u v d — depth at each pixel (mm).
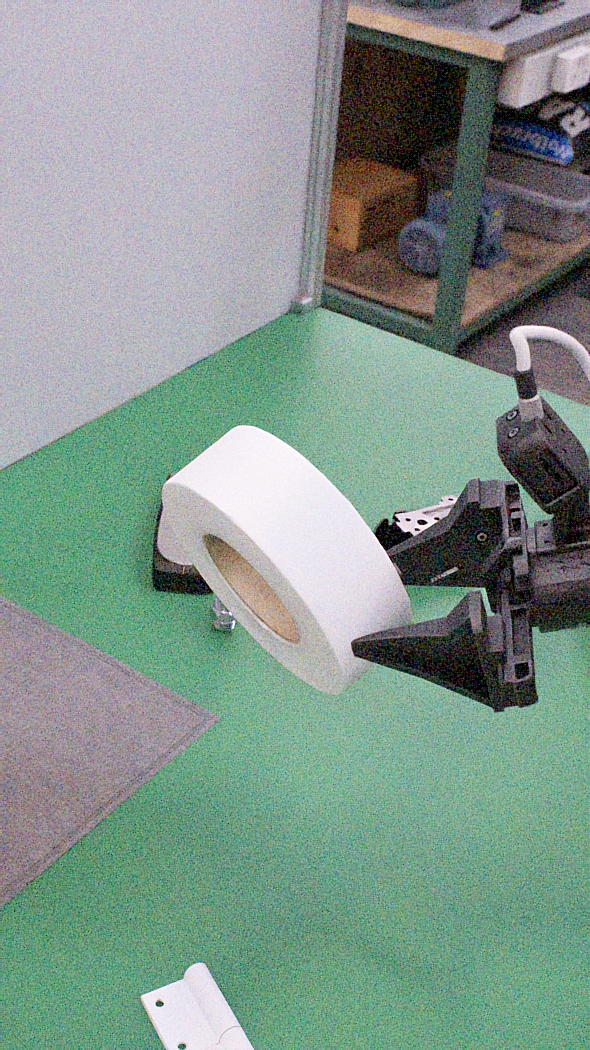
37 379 1301
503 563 722
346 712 1058
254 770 999
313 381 1502
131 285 1366
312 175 1561
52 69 1160
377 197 3405
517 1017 839
